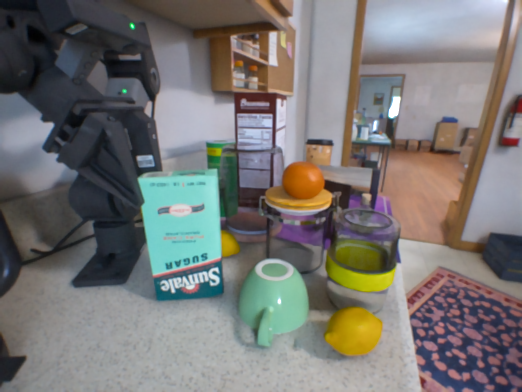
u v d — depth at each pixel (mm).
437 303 1675
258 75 1255
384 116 12187
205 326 324
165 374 264
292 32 1714
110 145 287
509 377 1195
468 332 1453
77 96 253
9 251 291
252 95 607
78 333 310
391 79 11621
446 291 1787
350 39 2125
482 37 4715
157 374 264
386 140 4048
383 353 290
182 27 785
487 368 1244
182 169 847
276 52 1496
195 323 329
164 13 679
